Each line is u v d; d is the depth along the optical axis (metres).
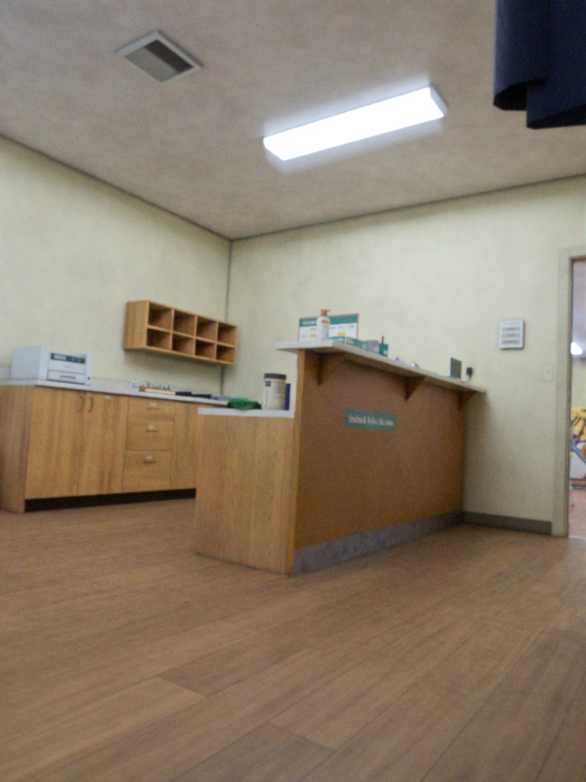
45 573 2.351
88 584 2.235
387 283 5.066
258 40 2.954
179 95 3.498
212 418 2.921
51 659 1.512
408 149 4.009
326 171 4.428
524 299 4.374
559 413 4.142
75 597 2.060
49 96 3.571
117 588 2.207
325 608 2.112
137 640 1.688
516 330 4.356
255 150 4.153
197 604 2.071
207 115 3.712
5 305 4.142
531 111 0.341
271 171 4.481
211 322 5.657
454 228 4.754
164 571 2.510
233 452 2.819
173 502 4.766
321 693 1.412
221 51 3.059
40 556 2.634
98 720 1.215
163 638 1.718
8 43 3.063
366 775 1.073
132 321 4.980
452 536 3.853
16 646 1.581
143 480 4.566
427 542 3.581
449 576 2.712
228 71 3.233
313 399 2.693
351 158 4.193
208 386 5.920
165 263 5.426
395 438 3.447
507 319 4.434
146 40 2.964
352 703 1.367
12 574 2.302
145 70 3.227
